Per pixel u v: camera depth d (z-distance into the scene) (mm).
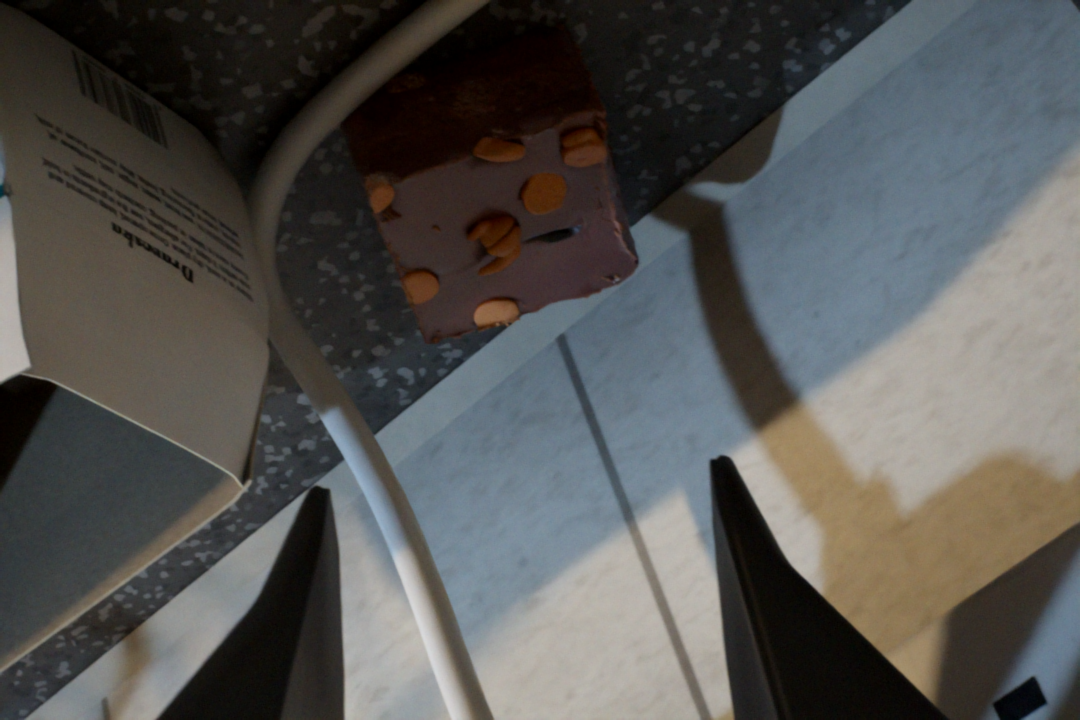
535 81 385
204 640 491
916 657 326
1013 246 384
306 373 401
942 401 382
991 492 368
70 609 359
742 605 265
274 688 254
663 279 438
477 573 442
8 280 315
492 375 458
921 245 398
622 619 412
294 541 282
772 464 402
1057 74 392
